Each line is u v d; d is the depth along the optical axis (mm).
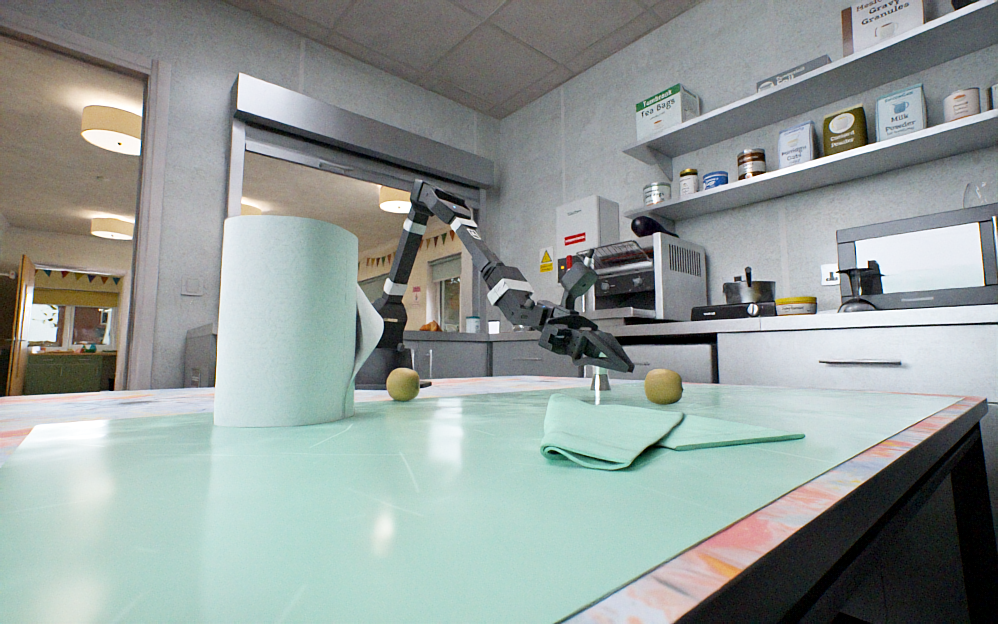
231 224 456
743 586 146
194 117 2197
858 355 1250
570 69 2877
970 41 1535
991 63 1557
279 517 191
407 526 182
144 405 630
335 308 481
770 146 2037
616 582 137
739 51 2166
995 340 1070
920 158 1618
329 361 469
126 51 2038
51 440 371
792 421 466
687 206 2123
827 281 1840
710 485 238
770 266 2008
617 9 2377
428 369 2191
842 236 1427
